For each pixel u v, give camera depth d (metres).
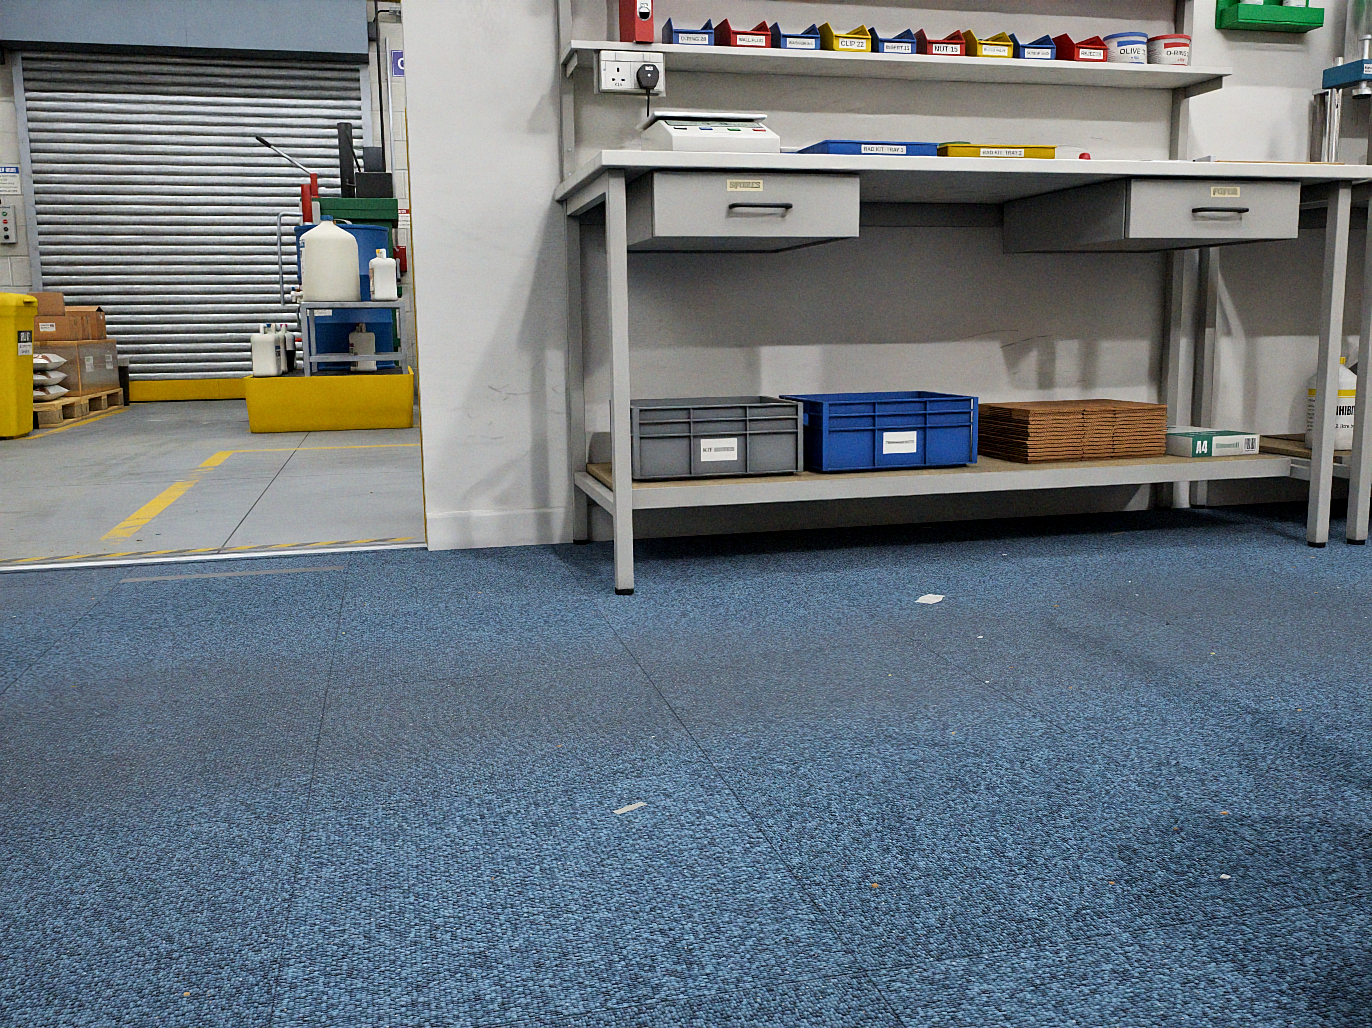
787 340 3.213
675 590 2.559
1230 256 3.499
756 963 1.069
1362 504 2.937
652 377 3.140
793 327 3.212
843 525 3.312
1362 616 2.259
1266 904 1.163
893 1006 0.999
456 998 1.020
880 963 1.066
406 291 9.774
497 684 1.908
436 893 1.209
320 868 1.269
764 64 2.967
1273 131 3.474
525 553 2.995
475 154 2.954
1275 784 1.459
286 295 9.506
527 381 3.063
